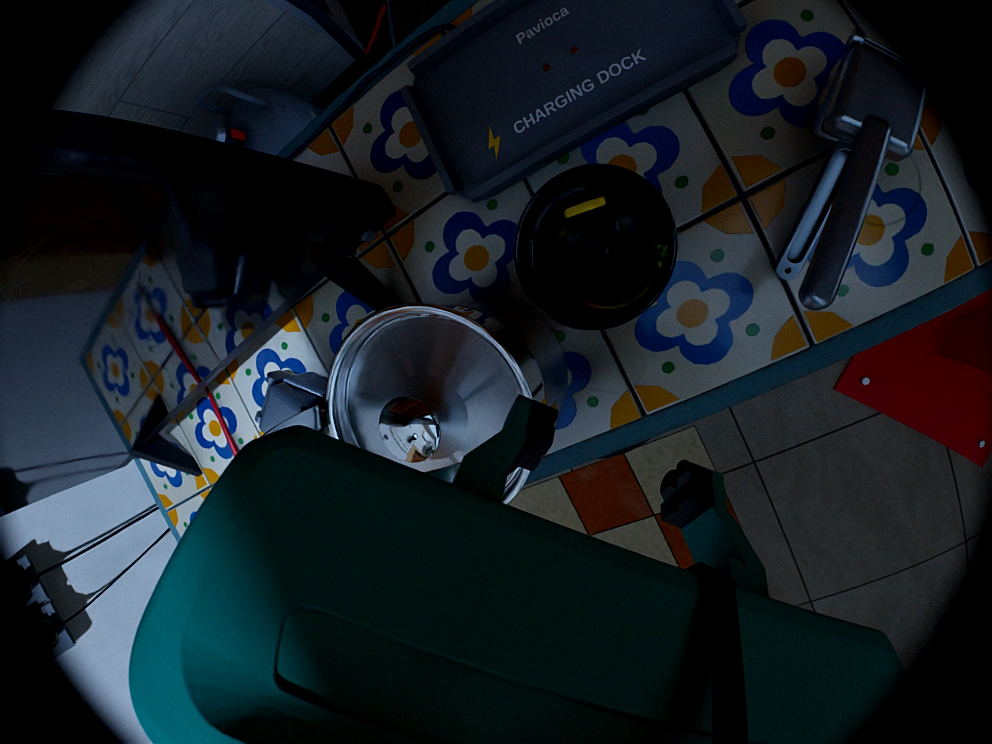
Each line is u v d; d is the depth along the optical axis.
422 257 0.417
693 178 0.330
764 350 0.338
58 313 0.215
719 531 0.140
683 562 1.233
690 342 0.355
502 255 0.391
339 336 0.466
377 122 0.404
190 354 0.377
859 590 1.083
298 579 0.088
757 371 0.346
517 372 0.258
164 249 0.229
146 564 0.845
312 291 0.471
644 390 0.375
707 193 0.328
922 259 0.287
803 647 0.107
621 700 0.089
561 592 0.102
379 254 0.430
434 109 0.370
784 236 0.317
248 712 0.068
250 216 0.251
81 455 0.428
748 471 1.127
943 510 0.973
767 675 0.100
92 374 0.298
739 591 0.115
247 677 0.073
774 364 0.341
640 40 0.308
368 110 0.404
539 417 0.147
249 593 0.082
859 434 1.018
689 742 0.088
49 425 0.320
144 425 0.471
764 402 1.082
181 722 0.061
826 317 0.318
